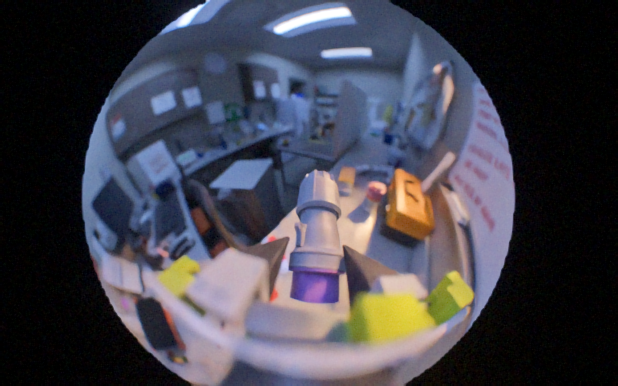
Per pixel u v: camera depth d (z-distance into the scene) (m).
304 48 1.535
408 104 1.101
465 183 0.165
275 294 0.313
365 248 0.417
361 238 0.452
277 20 0.575
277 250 0.076
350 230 0.487
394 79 1.902
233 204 0.764
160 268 0.287
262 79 1.603
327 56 1.961
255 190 0.818
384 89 2.274
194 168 1.204
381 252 0.394
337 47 1.391
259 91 1.697
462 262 0.087
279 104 2.327
